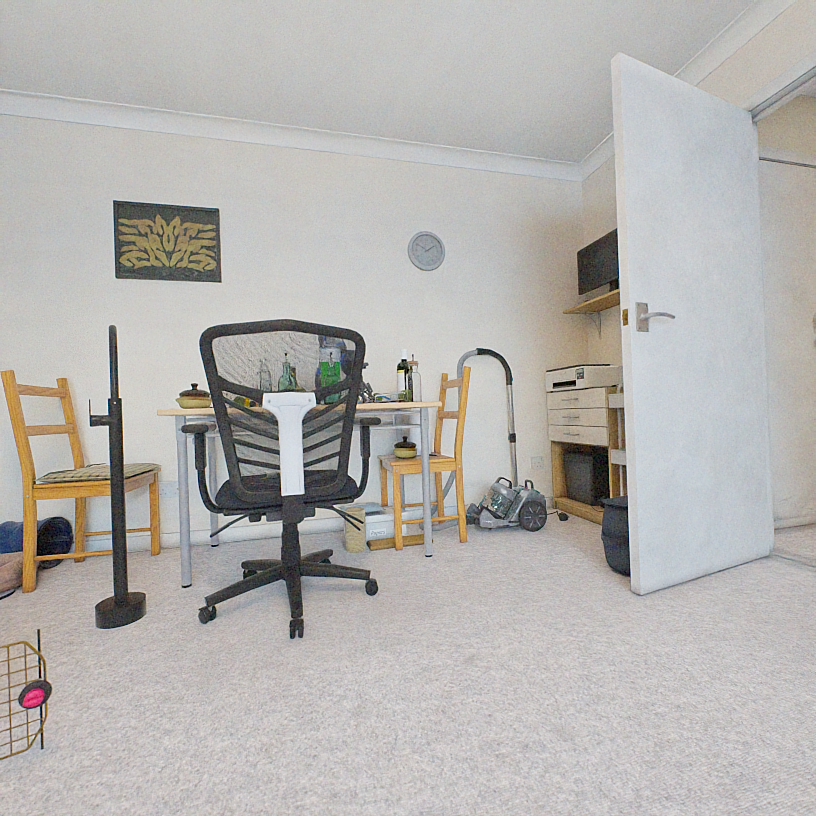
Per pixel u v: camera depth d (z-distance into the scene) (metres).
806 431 2.285
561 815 0.713
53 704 1.040
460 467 2.200
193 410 1.711
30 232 2.169
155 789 0.790
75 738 0.925
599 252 2.654
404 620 1.401
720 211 1.752
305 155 2.521
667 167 1.616
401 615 1.437
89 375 2.225
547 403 2.859
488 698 1.009
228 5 1.703
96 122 2.243
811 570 1.688
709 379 1.697
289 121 2.389
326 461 1.430
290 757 0.854
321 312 2.531
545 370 2.903
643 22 1.844
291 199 2.497
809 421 2.291
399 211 2.661
